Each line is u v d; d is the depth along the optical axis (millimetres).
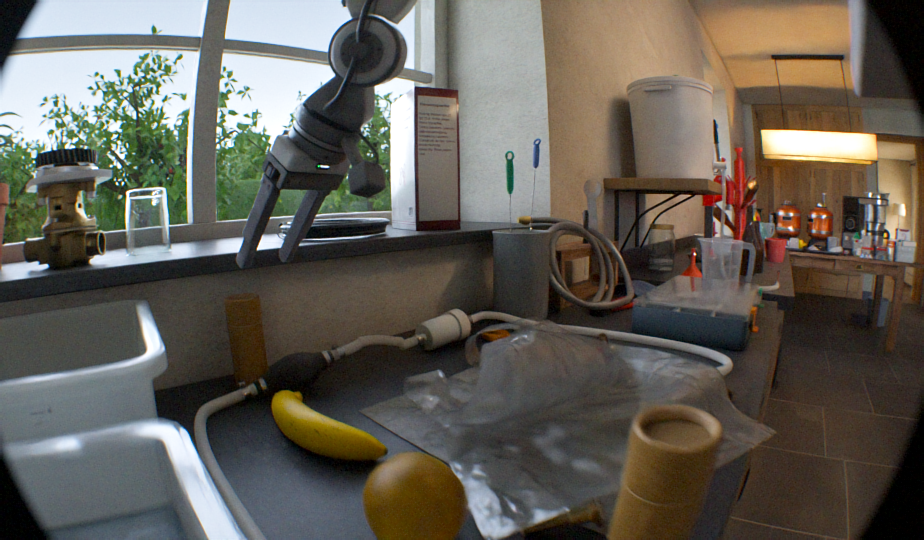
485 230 791
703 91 1051
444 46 1163
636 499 159
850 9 200
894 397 1444
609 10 1239
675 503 147
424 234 687
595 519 228
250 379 450
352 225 613
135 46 587
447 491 217
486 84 1092
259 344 459
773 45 2645
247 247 402
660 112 1097
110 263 383
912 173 5273
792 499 1061
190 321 454
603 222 1225
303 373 450
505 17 1014
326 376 509
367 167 344
